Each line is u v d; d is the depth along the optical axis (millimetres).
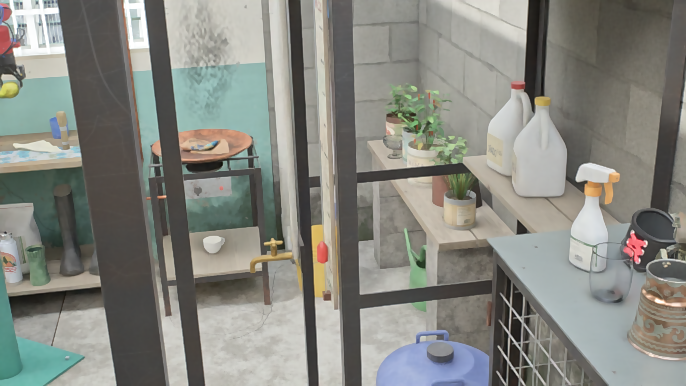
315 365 3104
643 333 1455
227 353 3653
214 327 3862
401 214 4263
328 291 2132
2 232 3905
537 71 2828
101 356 3661
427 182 3657
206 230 4497
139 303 997
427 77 4239
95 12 869
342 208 1956
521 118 2668
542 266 1776
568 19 2591
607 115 2402
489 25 3285
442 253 3220
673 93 2005
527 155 2488
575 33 2553
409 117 4191
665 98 2006
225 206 4468
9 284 3963
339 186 1934
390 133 4150
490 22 3270
